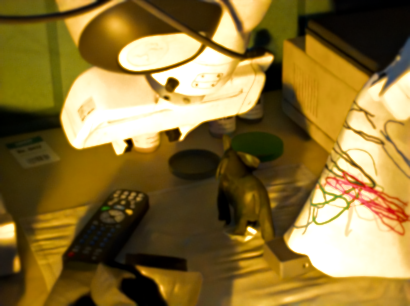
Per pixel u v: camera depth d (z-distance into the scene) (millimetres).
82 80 827
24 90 1345
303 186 1213
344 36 1201
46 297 1002
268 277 1031
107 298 855
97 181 1232
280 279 1027
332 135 1260
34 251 1081
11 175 1249
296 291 1007
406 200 1005
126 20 665
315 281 1023
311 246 1008
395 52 1149
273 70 1491
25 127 1372
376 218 992
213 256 1070
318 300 992
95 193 1204
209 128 1344
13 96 1343
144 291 895
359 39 1191
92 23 669
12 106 1349
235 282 1023
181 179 1235
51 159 1288
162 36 682
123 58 692
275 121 1391
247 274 1037
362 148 988
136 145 1300
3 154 1305
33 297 1002
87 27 672
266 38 1461
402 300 989
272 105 1443
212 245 1090
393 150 994
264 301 991
